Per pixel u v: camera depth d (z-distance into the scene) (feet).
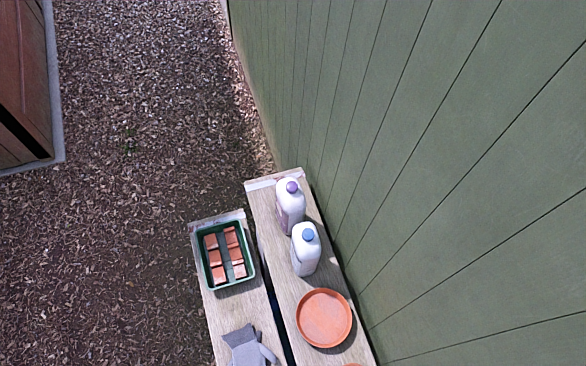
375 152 2.700
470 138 1.707
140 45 8.436
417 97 2.023
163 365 5.693
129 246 6.438
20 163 6.882
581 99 1.176
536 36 1.266
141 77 8.056
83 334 5.821
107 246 6.469
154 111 7.698
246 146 7.380
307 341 3.678
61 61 8.112
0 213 6.645
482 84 1.554
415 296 2.696
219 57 8.334
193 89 7.982
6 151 6.538
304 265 3.666
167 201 6.814
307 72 3.769
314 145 4.201
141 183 6.998
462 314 2.158
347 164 3.323
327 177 4.030
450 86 1.747
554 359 1.571
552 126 1.294
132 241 6.523
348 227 3.775
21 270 6.238
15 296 6.061
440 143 1.931
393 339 3.375
